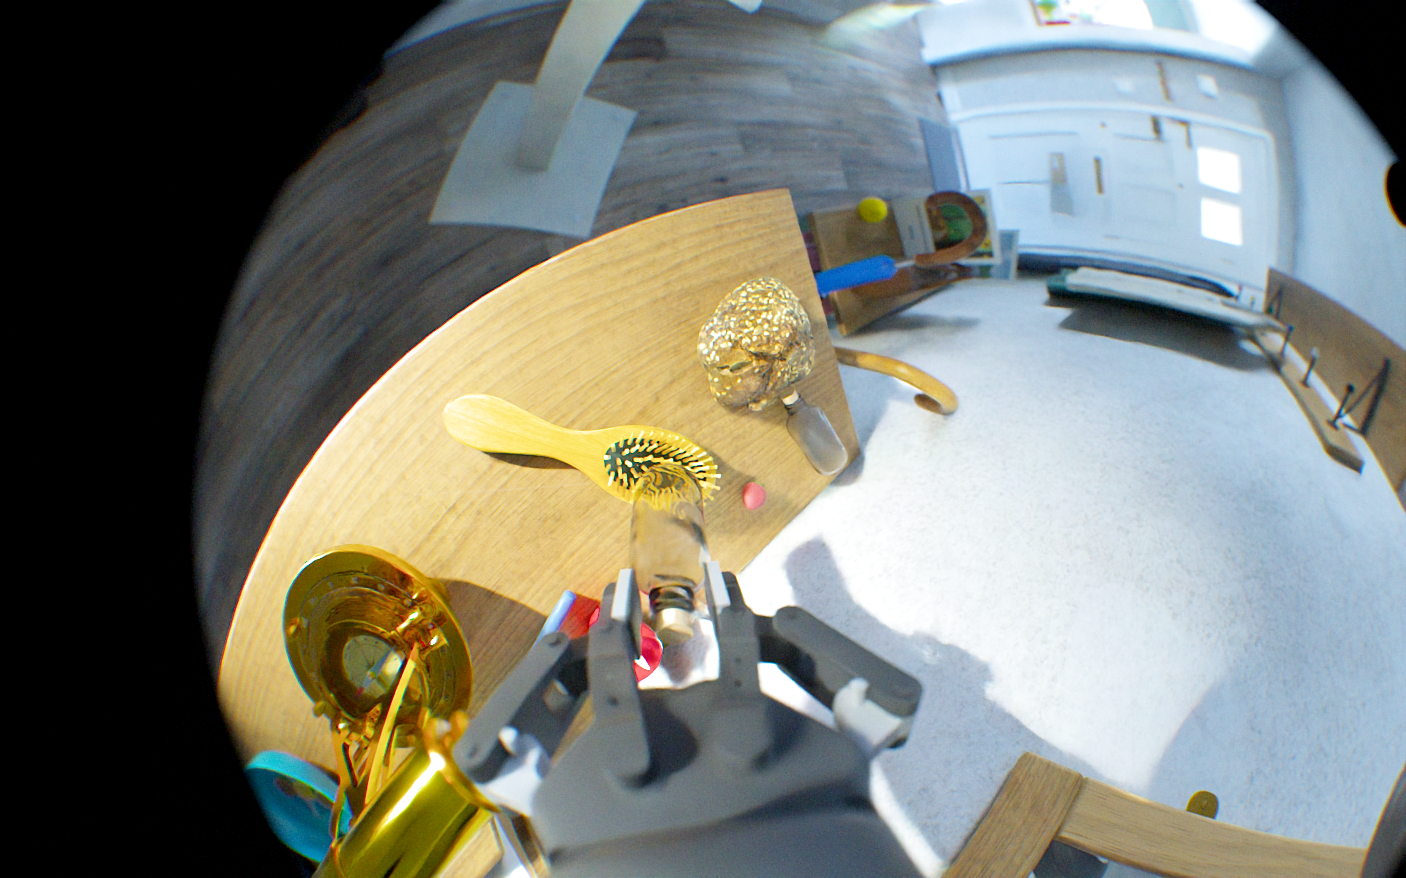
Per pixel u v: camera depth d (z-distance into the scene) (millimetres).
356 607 72
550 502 202
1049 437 415
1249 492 264
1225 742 134
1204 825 93
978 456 418
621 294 194
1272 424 319
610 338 201
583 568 233
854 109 984
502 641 185
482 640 171
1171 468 326
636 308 207
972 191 641
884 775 205
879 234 789
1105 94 773
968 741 209
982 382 552
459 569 153
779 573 358
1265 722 123
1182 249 1229
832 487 438
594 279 175
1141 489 318
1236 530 242
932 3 773
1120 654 216
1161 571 249
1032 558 301
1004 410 479
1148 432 378
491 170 312
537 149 334
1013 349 631
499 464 166
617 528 249
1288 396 350
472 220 351
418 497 122
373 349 280
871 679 98
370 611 80
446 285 383
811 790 65
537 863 129
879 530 370
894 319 928
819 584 338
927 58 1042
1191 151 716
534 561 200
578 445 200
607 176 552
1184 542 259
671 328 233
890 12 706
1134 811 123
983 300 945
